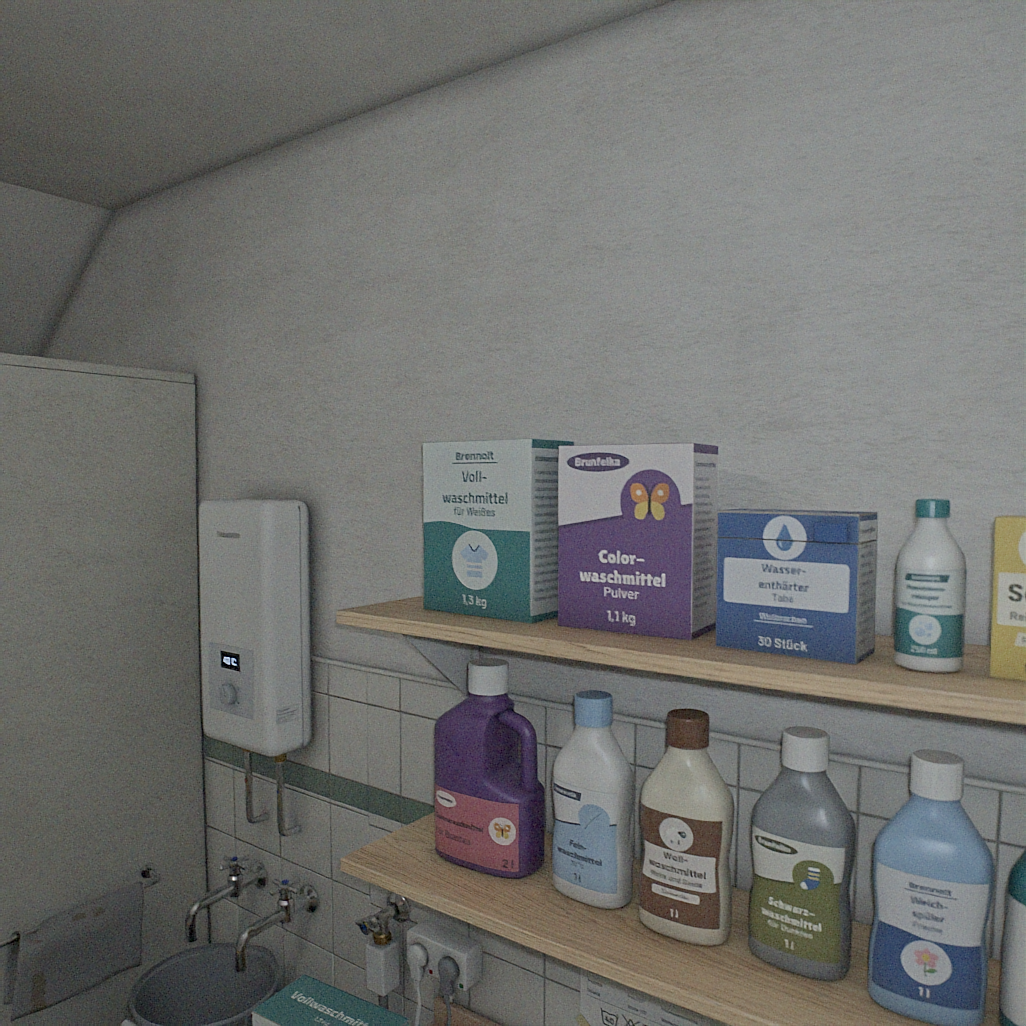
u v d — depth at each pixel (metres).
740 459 1.047
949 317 0.898
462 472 1.084
